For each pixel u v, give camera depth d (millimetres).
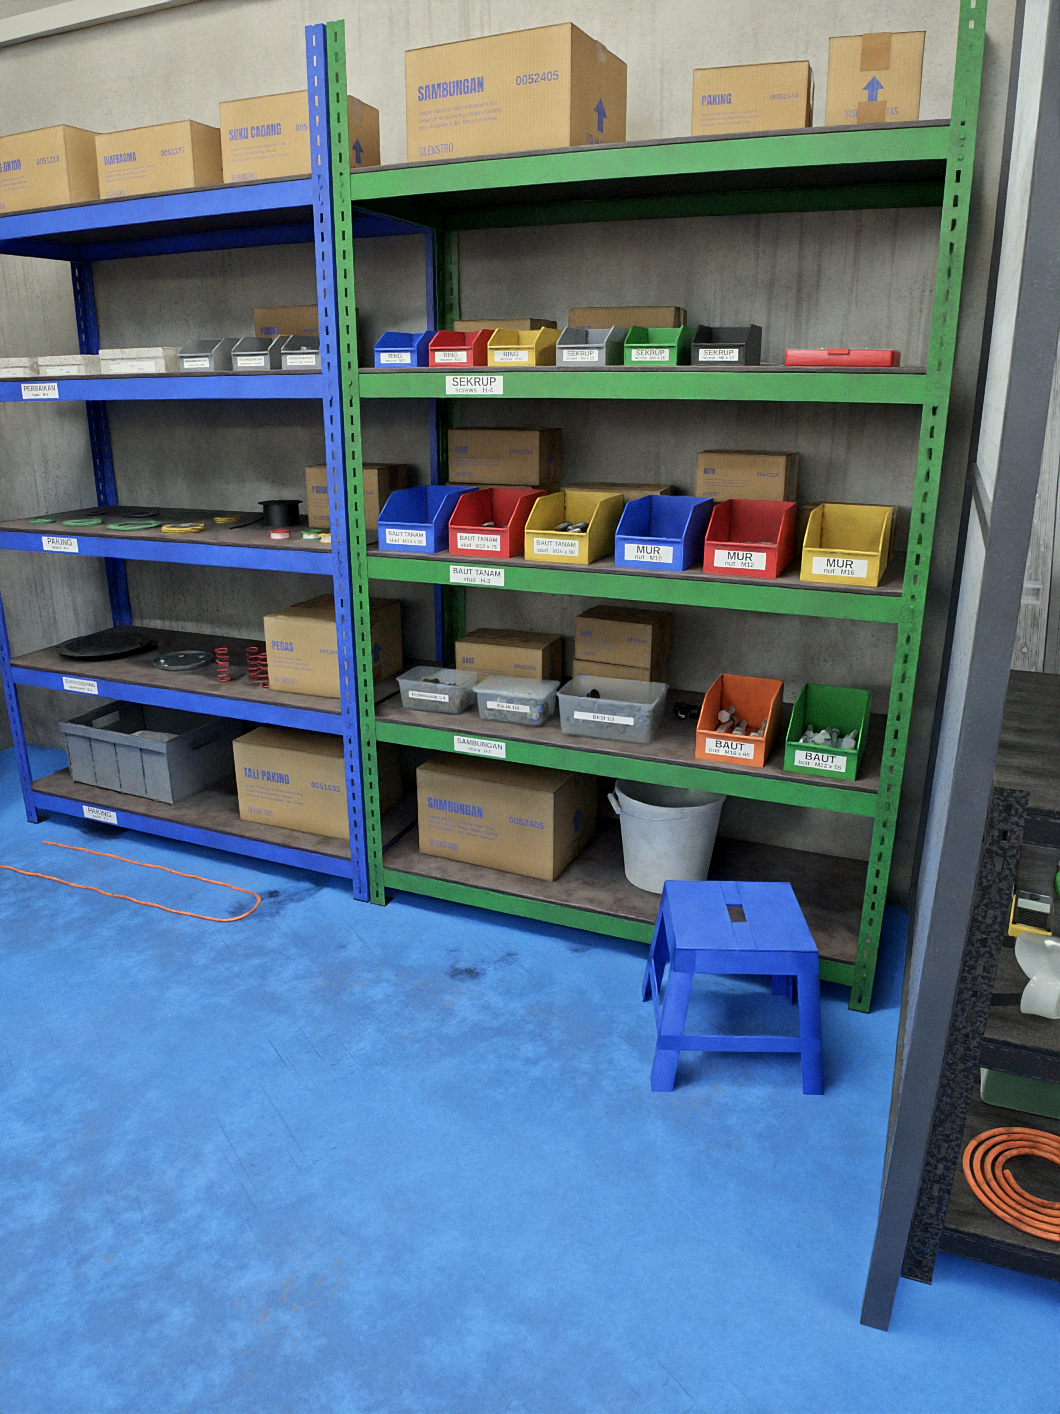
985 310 2023
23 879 2647
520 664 2480
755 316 2230
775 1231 1538
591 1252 1504
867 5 1955
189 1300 1413
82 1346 1334
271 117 2131
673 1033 1831
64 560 3305
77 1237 1517
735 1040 1828
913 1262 1434
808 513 2116
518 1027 2048
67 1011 2086
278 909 2508
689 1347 1344
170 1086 1865
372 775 2413
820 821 2531
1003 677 1044
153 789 2843
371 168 1959
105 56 2676
